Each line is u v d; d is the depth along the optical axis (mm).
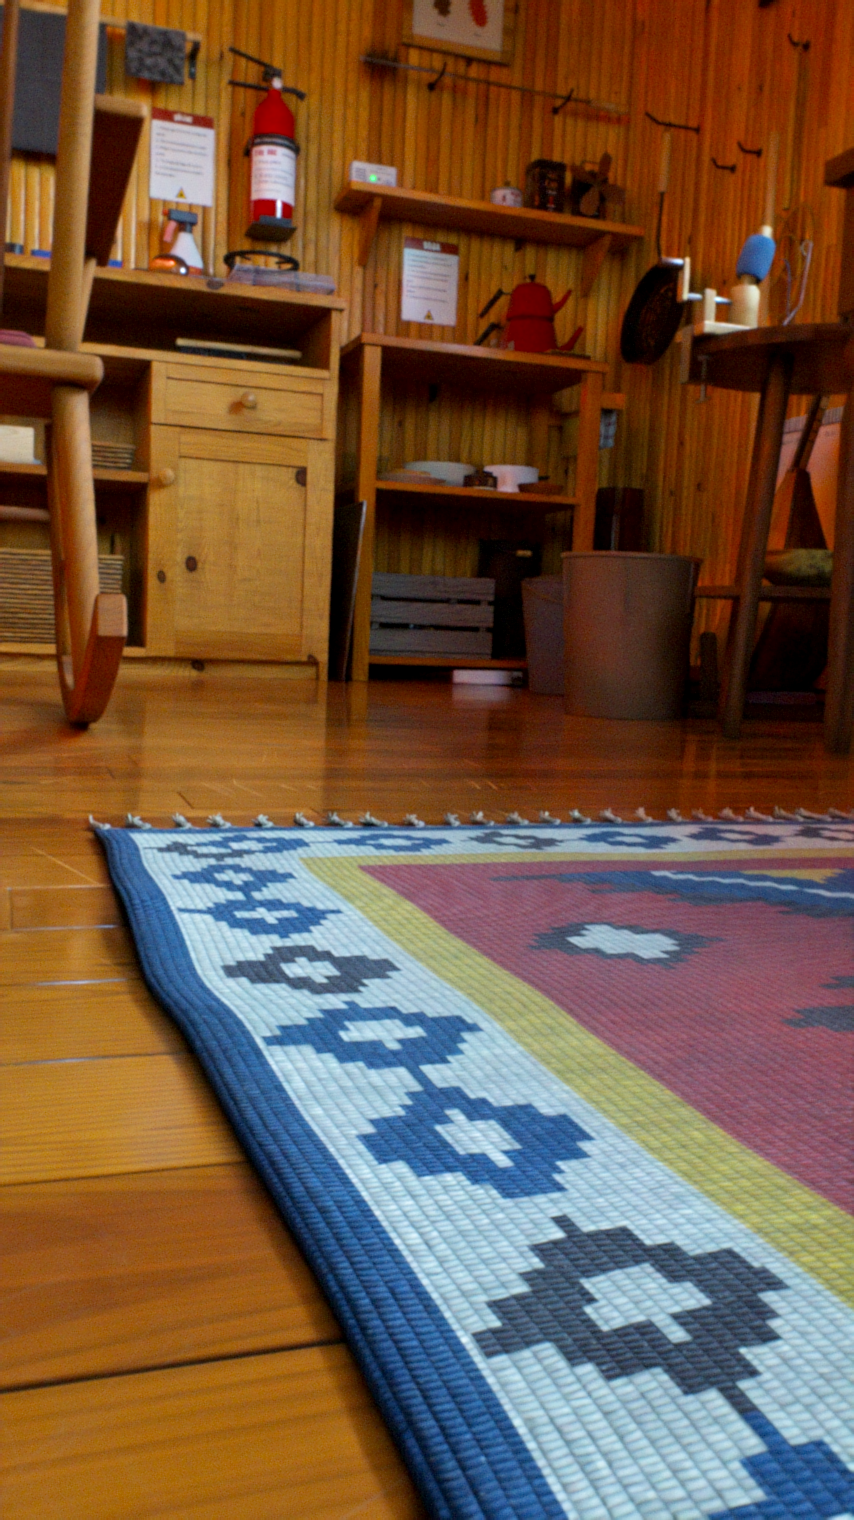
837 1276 270
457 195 3280
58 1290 259
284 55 3104
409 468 3164
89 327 3012
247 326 3010
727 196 2995
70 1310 252
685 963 521
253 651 2834
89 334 3014
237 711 1841
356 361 3077
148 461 2734
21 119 2865
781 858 784
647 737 1712
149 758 1203
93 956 509
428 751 1389
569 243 3367
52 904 595
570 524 3394
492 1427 213
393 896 624
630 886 676
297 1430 218
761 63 2866
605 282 3442
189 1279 266
